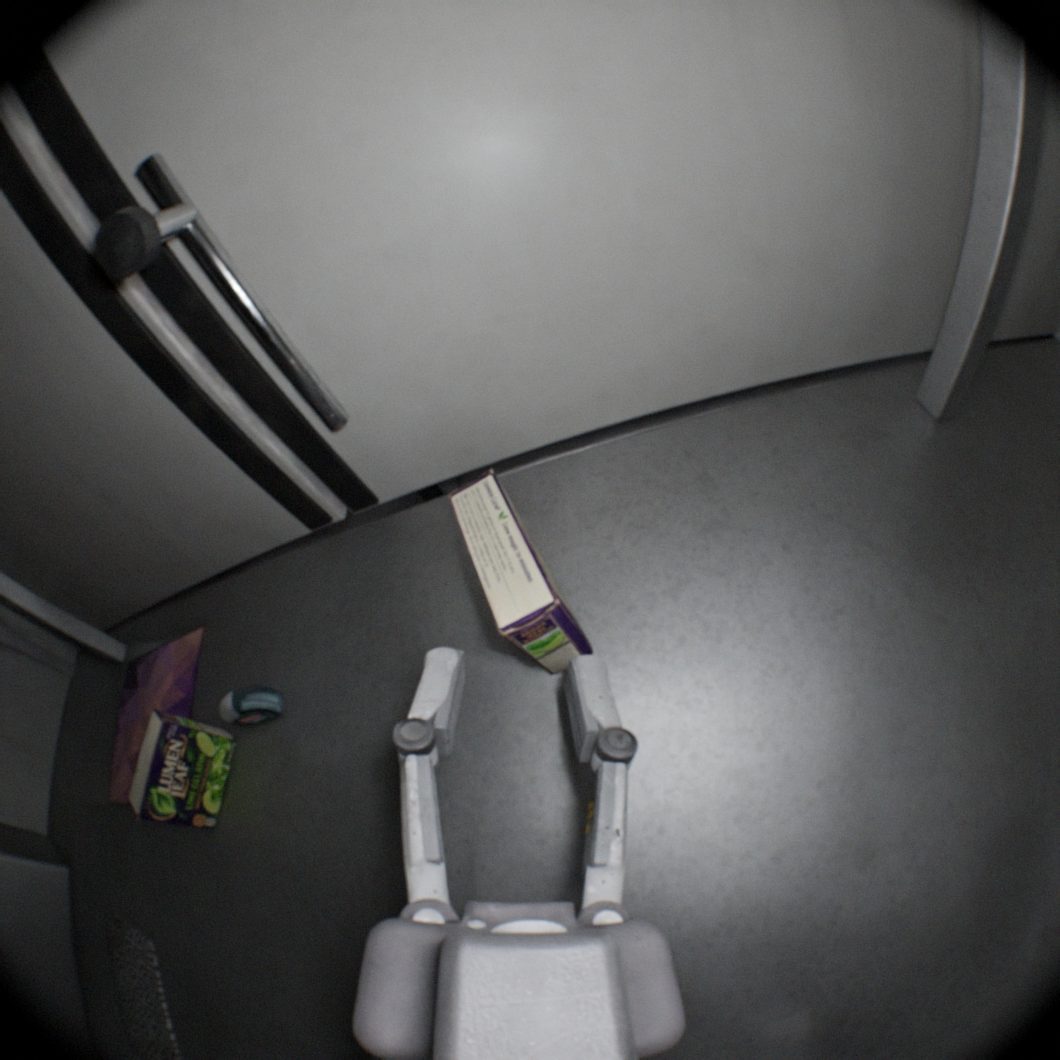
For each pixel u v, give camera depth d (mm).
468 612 244
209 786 205
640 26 76
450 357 224
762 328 224
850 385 245
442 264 176
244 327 175
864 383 241
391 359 218
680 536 227
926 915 69
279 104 85
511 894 146
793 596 185
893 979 57
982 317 122
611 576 227
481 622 237
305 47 65
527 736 191
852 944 80
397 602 265
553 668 195
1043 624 106
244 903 160
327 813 192
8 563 253
